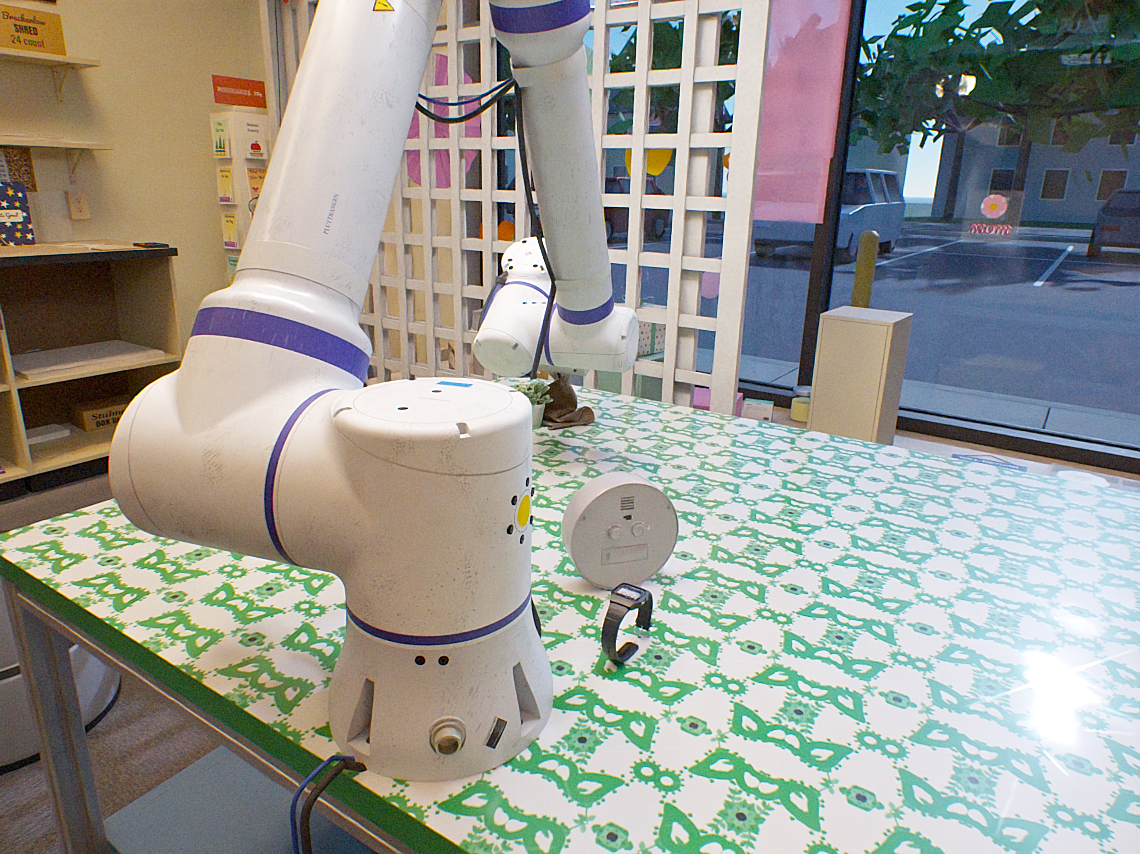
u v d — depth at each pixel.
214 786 1.217
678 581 0.895
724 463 1.281
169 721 1.693
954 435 2.327
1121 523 1.083
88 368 2.942
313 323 0.647
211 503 0.603
